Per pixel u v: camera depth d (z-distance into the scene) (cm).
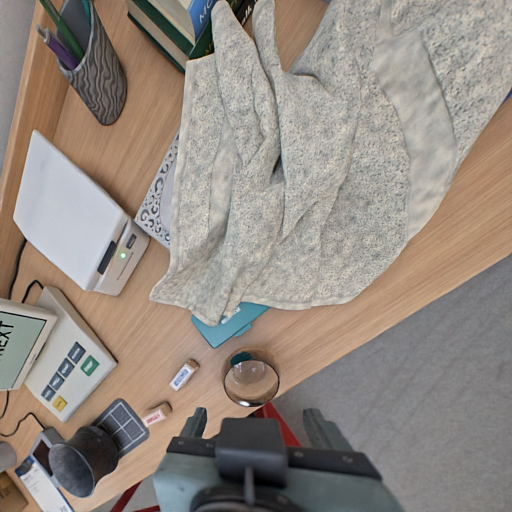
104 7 31.4
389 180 19.4
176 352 41.4
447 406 85.2
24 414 74.5
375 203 21.0
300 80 18.4
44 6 25.5
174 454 13.9
